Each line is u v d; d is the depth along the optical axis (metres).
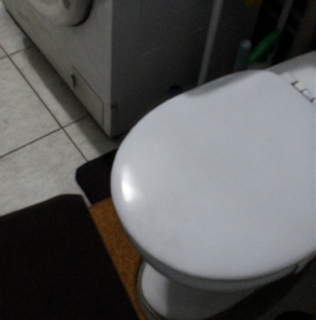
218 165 0.925
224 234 0.856
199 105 1.000
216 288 0.870
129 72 1.289
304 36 1.357
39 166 1.405
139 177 0.904
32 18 1.531
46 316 1.181
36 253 1.260
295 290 1.273
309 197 0.906
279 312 1.240
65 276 1.232
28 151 1.428
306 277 1.293
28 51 1.623
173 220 0.863
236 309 1.236
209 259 0.835
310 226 0.880
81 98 1.488
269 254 0.848
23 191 1.361
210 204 0.882
